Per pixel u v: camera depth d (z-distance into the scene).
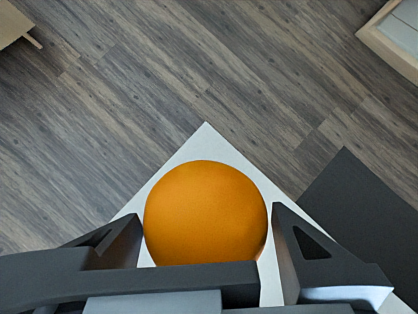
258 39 1.258
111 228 0.111
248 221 0.113
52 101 1.166
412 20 1.167
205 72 1.226
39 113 1.157
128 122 1.182
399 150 1.262
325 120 1.248
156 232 0.113
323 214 1.199
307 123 1.240
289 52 1.263
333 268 0.093
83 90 1.179
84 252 0.081
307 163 1.224
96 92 1.183
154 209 0.117
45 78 1.172
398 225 1.219
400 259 1.205
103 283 0.072
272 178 1.207
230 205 0.112
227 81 1.230
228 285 0.068
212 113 1.212
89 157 1.157
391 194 1.232
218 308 0.066
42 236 1.117
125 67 1.201
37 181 1.133
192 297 0.069
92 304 0.070
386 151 1.257
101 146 1.165
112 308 0.068
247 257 0.114
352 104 1.264
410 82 1.293
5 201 1.119
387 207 1.223
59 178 1.141
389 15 1.164
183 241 0.108
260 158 1.211
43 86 1.168
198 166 0.124
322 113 1.250
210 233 0.109
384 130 1.265
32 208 1.123
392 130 1.268
